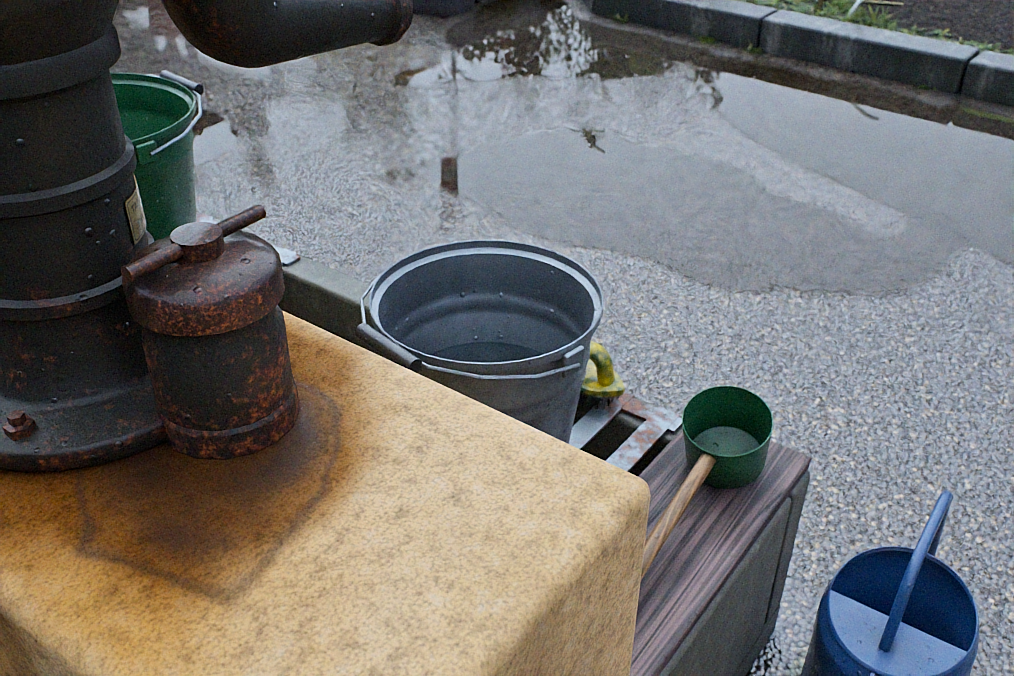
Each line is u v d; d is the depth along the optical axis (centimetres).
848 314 208.7
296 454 64.0
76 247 59.8
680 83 323.7
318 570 55.9
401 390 69.9
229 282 58.1
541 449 64.7
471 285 122.3
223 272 58.5
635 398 134.8
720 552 109.1
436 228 238.7
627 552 62.6
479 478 62.4
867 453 171.8
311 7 71.8
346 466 63.1
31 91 53.5
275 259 61.2
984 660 136.4
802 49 341.7
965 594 119.7
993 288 218.1
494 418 67.4
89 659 51.1
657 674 96.9
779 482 118.6
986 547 153.9
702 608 102.9
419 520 59.3
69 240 59.4
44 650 53.1
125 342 65.0
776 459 122.0
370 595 54.5
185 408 61.7
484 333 125.5
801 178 264.2
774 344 199.1
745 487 117.8
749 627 124.0
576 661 61.6
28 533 58.1
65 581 55.1
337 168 266.4
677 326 204.2
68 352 62.9
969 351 197.9
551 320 121.3
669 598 103.6
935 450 172.7
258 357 61.2
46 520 58.9
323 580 55.3
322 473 62.5
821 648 115.2
